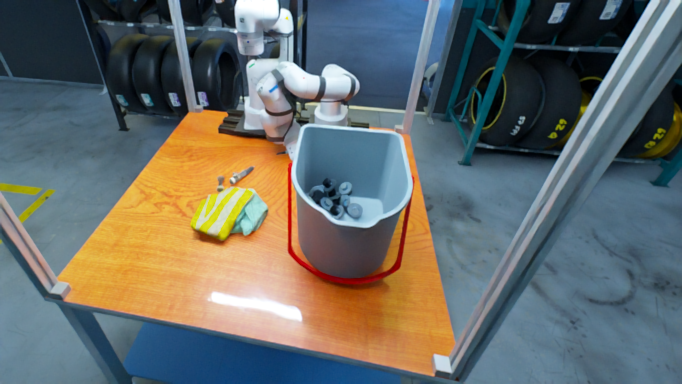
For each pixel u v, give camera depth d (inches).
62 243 72.52
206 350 47.59
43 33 122.47
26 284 64.99
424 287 33.24
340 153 40.51
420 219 40.35
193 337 48.99
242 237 38.14
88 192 85.11
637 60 12.49
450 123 112.05
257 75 49.71
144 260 35.63
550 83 81.13
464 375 26.21
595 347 56.52
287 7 232.11
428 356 28.28
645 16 12.36
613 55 95.41
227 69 114.38
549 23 69.52
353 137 39.27
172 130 108.23
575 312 61.09
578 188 15.72
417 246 37.19
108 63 94.72
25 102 122.84
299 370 45.62
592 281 66.02
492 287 21.37
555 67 82.75
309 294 32.61
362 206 41.88
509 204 82.18
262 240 37.81
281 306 31.63
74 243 72.50
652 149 84.29
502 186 87.35
